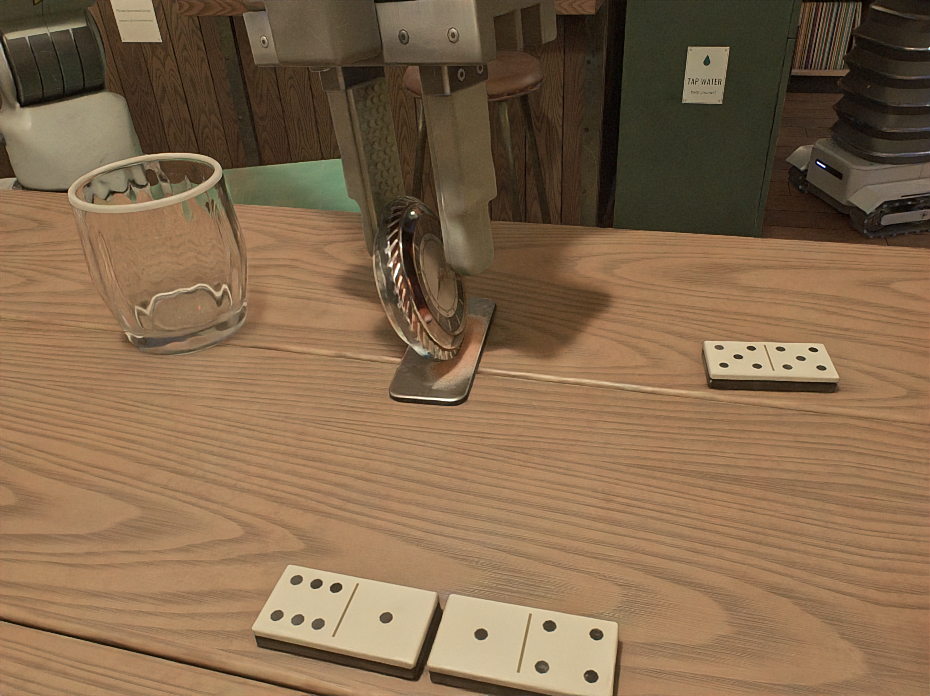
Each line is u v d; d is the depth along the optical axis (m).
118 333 0.362
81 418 0.308
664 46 2.039
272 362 0.335
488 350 0.334
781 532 0.240
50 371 0.338
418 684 0.204
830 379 0.293
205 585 0.235
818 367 0.298
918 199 2.496
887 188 2.504
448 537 0.246
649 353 0.325
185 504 0.264
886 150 2.476
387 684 0.204
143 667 0.212
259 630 0.211
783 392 0.299
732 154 2.148
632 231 0.424
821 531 0.240
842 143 2.626
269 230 0.451
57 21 0.630
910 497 0.250
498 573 0.233
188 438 0.294
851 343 0.324
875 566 0.228
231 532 0.252
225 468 0.279
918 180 2.544
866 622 0.212
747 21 1.955
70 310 0.383
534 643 0.203
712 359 0.306
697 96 2.085
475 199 0.289
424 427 0.292
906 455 0.266
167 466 0.281
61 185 0.676
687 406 0.294
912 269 0.373
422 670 0.207
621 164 2.247
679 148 2.177
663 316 0.349
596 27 2.060
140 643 0.219
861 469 0.261
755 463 0.267
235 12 2.039
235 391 0.318
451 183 0.284
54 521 0.261
